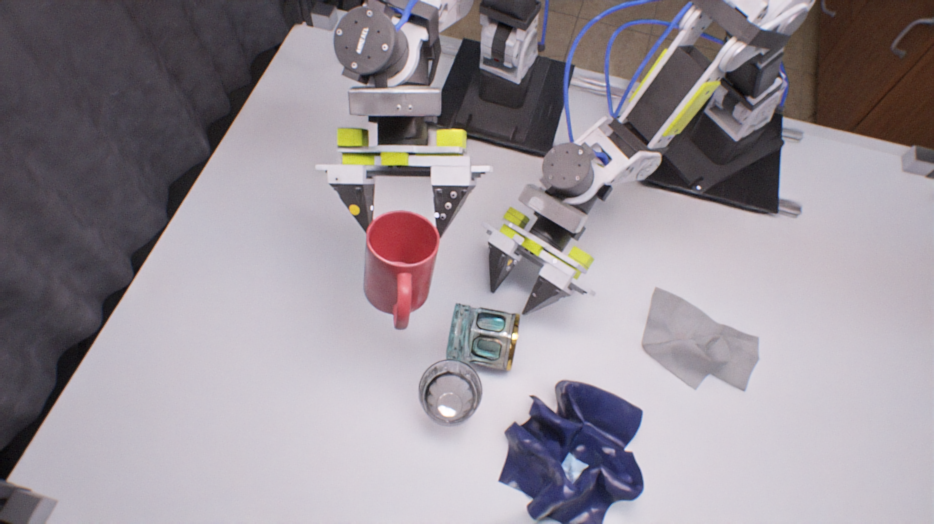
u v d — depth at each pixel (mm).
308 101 1112
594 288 951
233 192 1010
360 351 886
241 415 835
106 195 838
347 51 560
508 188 1037
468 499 795
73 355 1178
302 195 1012
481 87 1059
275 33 1157
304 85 1130
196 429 823
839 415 870
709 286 962
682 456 833
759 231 1016
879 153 1108
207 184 1015
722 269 978
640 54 2330
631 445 837
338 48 563
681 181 1027
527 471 799
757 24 673
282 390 854
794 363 905
